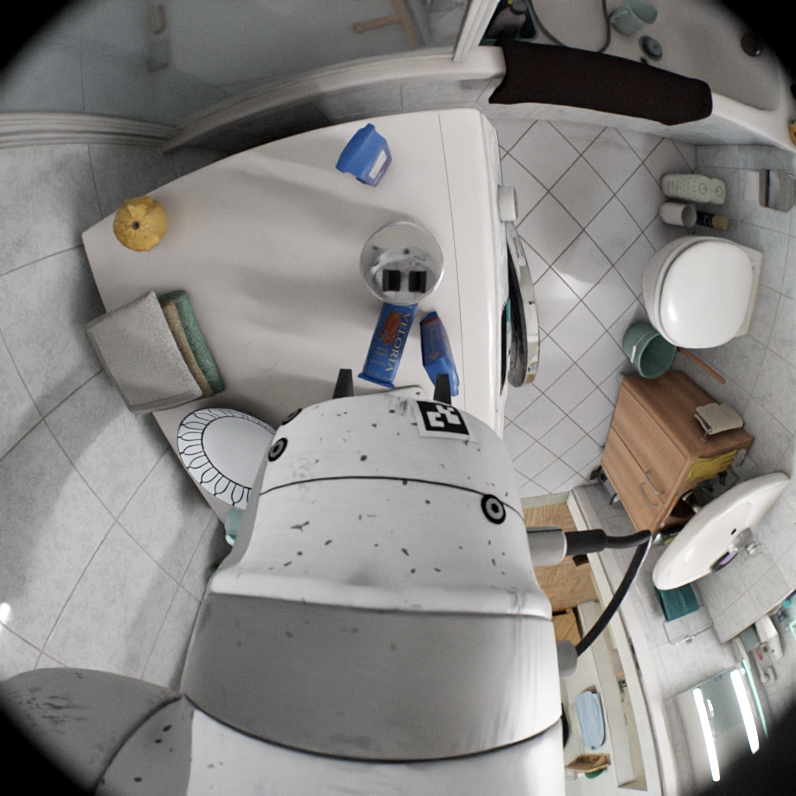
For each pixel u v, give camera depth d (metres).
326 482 0.066
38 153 0.215
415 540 0.056
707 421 0.838
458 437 0.077
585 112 0.674
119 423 0.431
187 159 0.582
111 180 0.378
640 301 1.131
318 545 0.055
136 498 0.442
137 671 0.315
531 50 0.363
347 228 0.315
